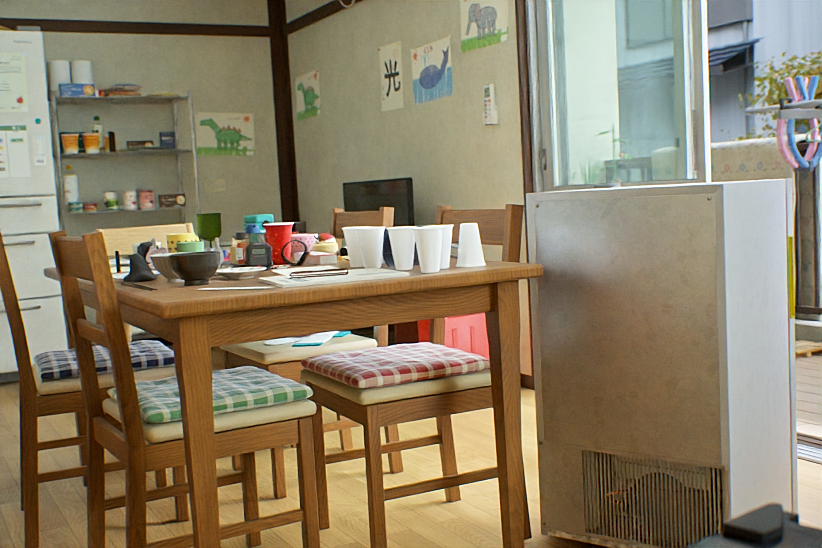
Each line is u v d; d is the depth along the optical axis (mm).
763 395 2234
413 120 4886
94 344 5874
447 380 2285
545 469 2370
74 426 3960
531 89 4035
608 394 2243
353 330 5059
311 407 2116
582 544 2361
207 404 1854
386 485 2926
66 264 2145
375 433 2207
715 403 2085
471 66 4368
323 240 2815
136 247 3059
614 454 2441
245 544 2492
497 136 4236
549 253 2301
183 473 2686
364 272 2103
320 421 2546
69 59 5717
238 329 1890
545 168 3996
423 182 4854
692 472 2134
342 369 2304
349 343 2936
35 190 5007
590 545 2352
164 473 3035
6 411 4337
